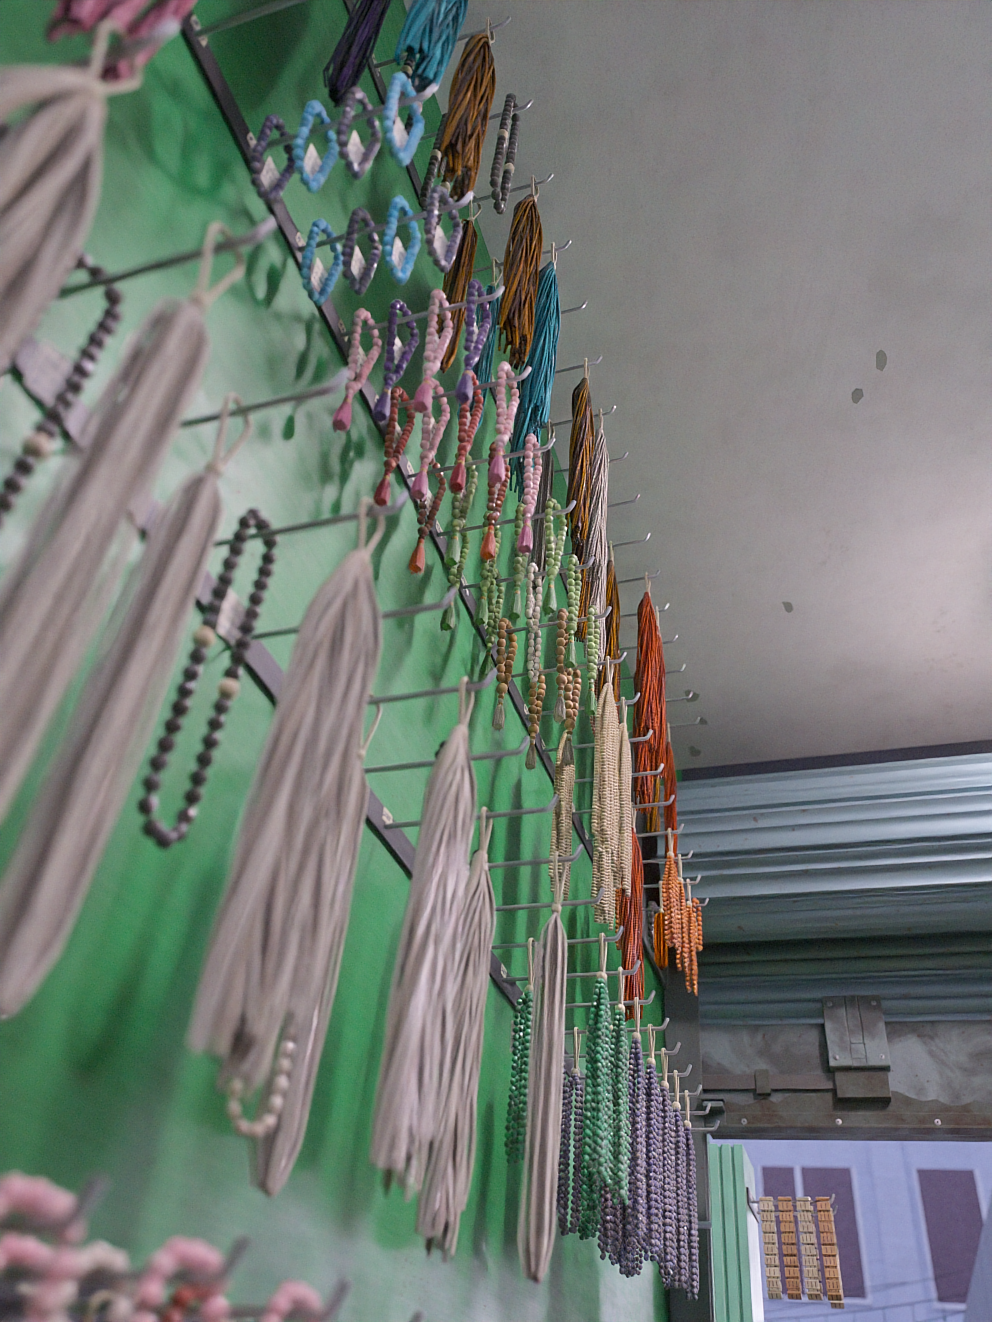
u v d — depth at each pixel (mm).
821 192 1219
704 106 1154
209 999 339
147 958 491
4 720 258
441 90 1165
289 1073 488
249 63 721
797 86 1130
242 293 668
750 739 2103
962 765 1674
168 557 406
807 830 1674
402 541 889
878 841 1626
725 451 1531
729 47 1105
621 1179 829
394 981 490
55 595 284
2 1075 399
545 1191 630
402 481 908
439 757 579
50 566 278
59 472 310
